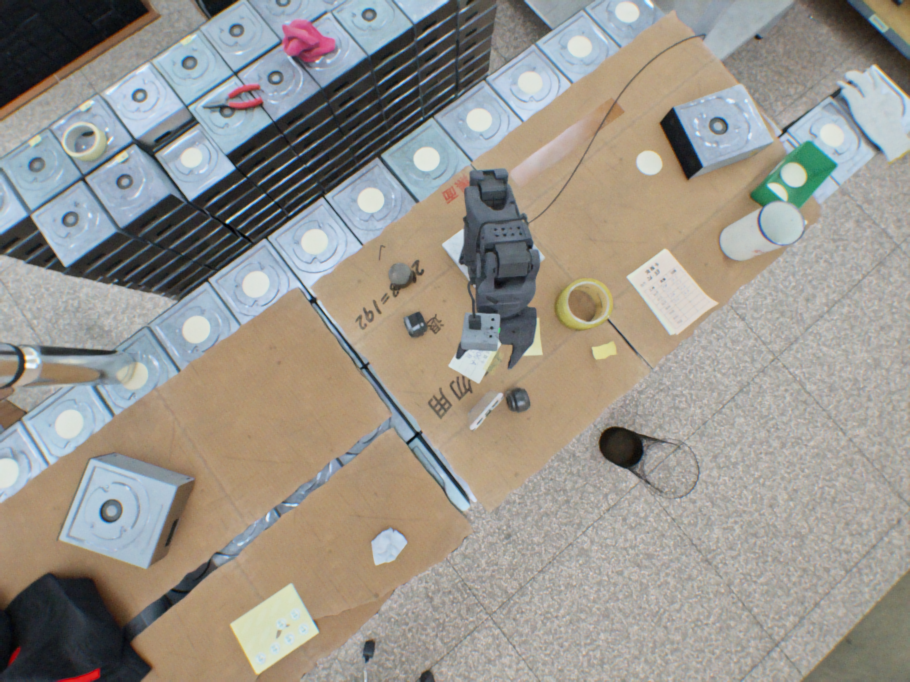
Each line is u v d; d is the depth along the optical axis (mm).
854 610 1468
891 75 1787
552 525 1500
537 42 692
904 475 1539
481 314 305
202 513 566
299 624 547
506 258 295
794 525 1509
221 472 574
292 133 815
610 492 1519
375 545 541
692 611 1463
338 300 618
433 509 571
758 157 660
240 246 1011
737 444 1549
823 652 1447
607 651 1441
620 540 1495
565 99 670
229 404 587
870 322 1624
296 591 554
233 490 571
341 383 594
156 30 1776
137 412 585
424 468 579
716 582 1478
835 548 1499
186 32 1776
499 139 668
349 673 1421
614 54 683
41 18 1554
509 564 1479
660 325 617
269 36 782
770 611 1465
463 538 569
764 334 1612
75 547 557
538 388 602
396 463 579
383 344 609
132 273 838
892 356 1605
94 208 730
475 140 666
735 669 1436
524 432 593
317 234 637
